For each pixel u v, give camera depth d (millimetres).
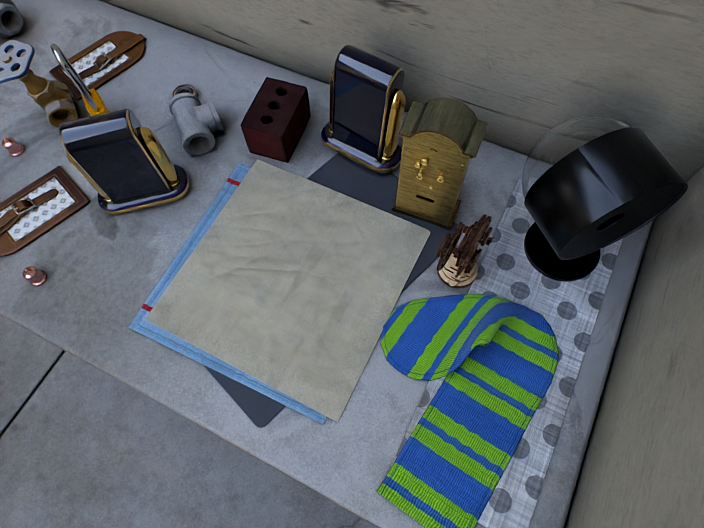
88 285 523
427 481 429
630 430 384
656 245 500
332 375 471
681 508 285
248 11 592
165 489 1010
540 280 505
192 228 547
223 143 595
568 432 445
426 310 495
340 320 493
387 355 477
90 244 544
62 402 1091
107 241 545
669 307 411
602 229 418
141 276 525
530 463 434
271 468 1018
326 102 615
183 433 1054
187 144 565
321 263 520
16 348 1146
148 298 512
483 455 436
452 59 511
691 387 328
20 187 579
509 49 471
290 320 495
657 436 342
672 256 450
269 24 594
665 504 301
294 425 456
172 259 532
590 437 452
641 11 390
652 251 504
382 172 555
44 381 1112
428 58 525
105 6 702
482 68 504
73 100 631
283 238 534
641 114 465
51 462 1040
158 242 542
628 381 425
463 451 438
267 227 540
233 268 521
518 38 457
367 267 516
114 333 500
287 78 634
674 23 386
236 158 585
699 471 284
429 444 441
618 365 461
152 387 476
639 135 396
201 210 557
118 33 673
